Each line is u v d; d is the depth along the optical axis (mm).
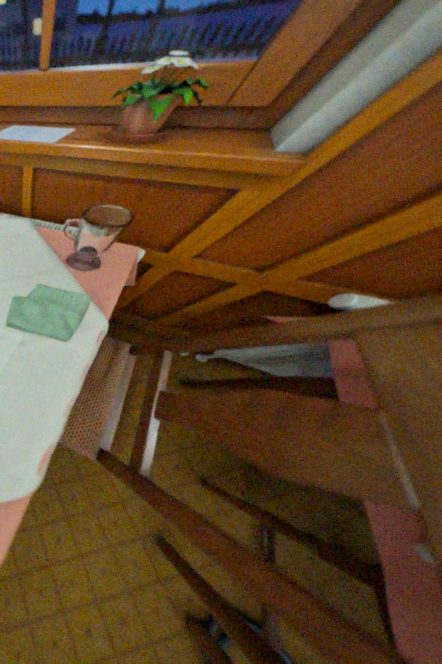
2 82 492
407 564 255
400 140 281
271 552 478
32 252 453
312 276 483
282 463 209
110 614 549
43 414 258
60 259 435
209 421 292
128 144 404
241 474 696
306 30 292
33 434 246
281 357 659
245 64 335
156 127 384
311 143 318
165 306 817
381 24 270
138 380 902
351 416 190
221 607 422
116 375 523
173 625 532
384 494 156
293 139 322
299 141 321
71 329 310
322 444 195
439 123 259
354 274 443
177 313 802
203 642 486
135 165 427
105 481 710
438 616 226
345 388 382
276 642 410
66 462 749
